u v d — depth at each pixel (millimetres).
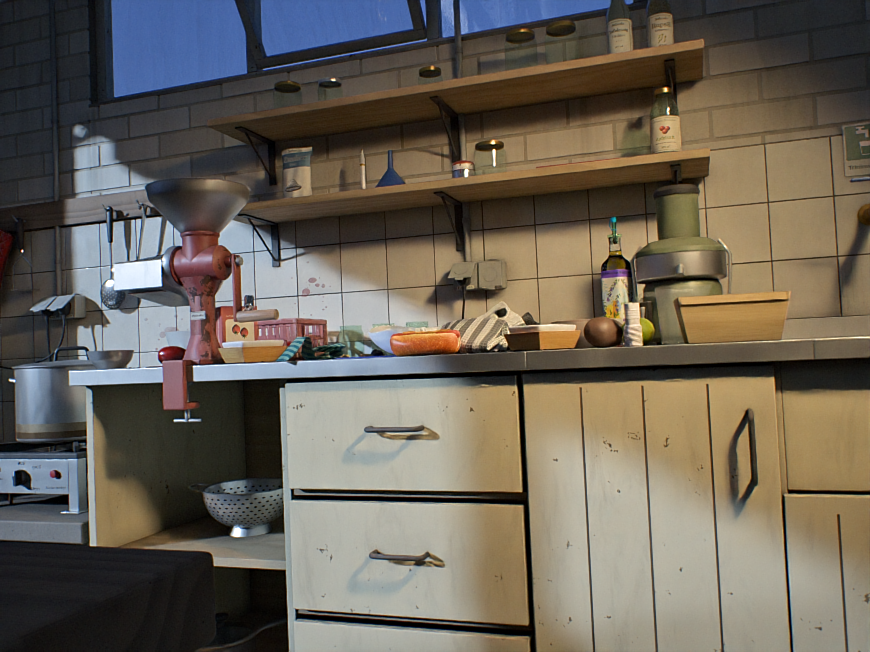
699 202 2040
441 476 1517
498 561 1477
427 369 1511
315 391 1610
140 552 346
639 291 2085
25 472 2011
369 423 1569
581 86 2058
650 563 1387
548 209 2170
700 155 1822
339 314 2370
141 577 305
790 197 1970
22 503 2130
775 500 1324
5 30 2844
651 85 2075
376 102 2115
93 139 2701
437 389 1524
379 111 2194
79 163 2717
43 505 2084
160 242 2589
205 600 336
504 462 1477
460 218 2246
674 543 1375
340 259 2376
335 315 2374
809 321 1918
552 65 1941
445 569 1510
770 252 1983
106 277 2658
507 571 1471
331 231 2385
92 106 2703
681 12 2076
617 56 1889
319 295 2394
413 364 1520
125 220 2637
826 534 1297
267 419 2394
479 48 2255
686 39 2071
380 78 2353
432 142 2298
